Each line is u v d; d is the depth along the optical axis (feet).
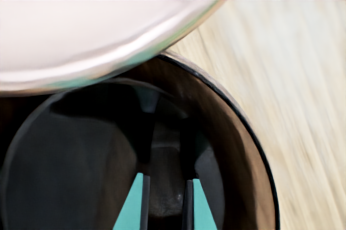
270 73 0.911
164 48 0.544
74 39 0.527
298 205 0.950
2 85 0.539
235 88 0.915
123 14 0.523
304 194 0.946
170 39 0.536
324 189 0.945
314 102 0.919
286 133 0.928
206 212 0.812
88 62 0.533
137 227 0.782
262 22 0.896
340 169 0.939
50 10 0.522
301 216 0.953
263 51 0.904
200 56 0.906
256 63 0.908
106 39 0.527
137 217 0.794
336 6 0.892
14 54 0.529
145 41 0.530
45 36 0.527
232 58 0.906
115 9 0.522
